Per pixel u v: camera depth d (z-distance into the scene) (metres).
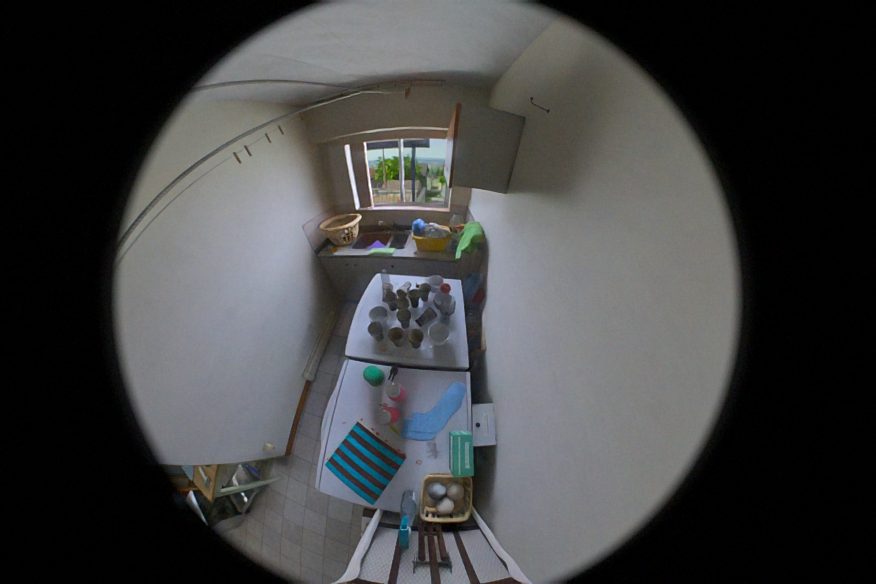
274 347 0.967
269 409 0.797
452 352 0.800
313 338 1.513
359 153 1.158
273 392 0.882
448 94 0.664
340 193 1.477
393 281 1.142
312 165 1.066
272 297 0.956
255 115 0.334
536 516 0.154
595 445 0.142
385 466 0.433
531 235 0.482
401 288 0.988
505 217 0.689
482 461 0.536
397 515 0.320
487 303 0.921
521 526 0.165
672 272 0.076
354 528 0.494
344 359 1.629
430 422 0.568
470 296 1.067
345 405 0.591
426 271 1.621
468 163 0.570
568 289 0.316
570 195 0.277
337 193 1.474
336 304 1.997
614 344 0.176
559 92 0.166
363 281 1.801
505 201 0.675
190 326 0.323
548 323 0.385
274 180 0.739
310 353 1.448
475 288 1.042
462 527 0.247
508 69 0.313
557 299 0.356
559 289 0.350
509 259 0.661
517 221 0.576
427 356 0.781
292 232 1.081
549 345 0.368
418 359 0.769
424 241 1.410
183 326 0.282
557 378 0.310
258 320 0.822
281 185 0.820
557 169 0.299
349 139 0.993
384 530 0.221
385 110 0.773
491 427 0.561
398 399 0.519
